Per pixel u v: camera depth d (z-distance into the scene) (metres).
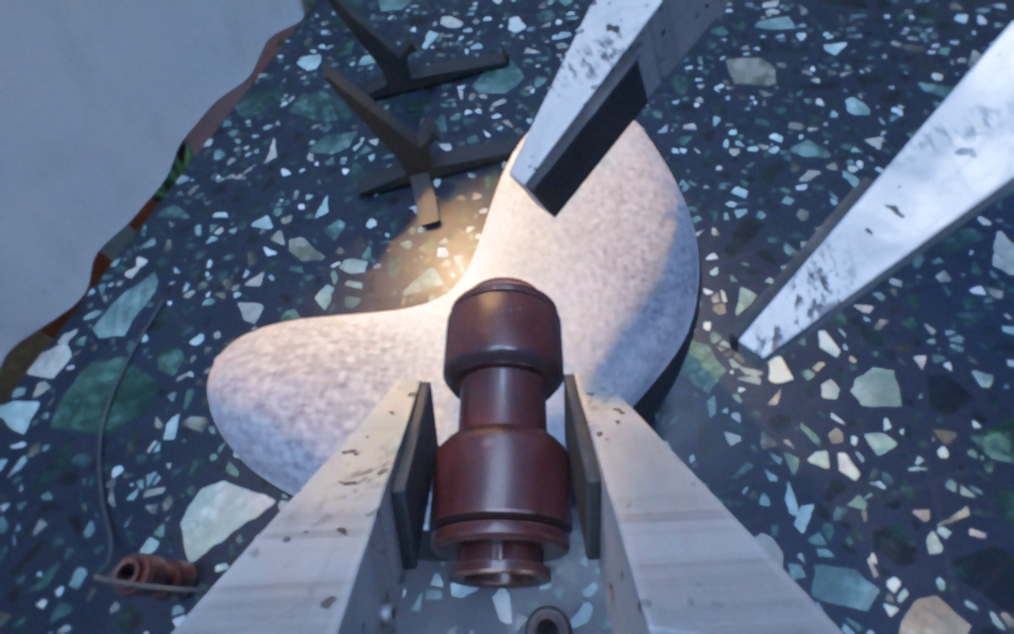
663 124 0.566
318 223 0.550
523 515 0.084
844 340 0.419
